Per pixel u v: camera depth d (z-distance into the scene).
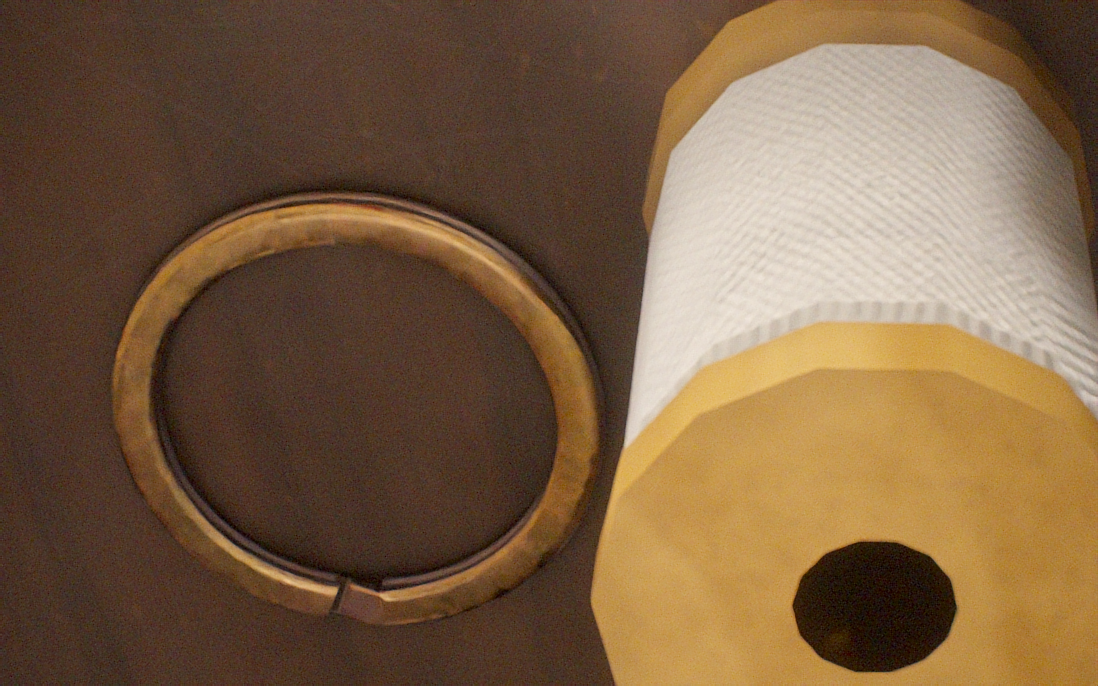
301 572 0.182
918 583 0.144
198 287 0.169
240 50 0.163
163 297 0.170
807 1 0.156
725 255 0.136
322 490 0.179
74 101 0.166
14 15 0.163
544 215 0.167
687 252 0.142
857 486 0.125
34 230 0.171
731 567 0.128
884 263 0.131
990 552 0.126
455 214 0.167
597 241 0.168
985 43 0.154
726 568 0.128
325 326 0.172
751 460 0.125
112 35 0.163
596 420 0.172
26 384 0.177
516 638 0.184
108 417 0.178
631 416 0.141
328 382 0.175
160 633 0.187
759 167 0.143
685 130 0.158
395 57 0.162
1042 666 0.129
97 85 0.165
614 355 0.172
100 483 0.181
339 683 0.188
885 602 0.143
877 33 0.154
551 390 0.171
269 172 0.167
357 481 0.179
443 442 0.176
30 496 0.182
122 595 0.185
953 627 0.129
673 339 0.135
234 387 0.176
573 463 0.174
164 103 0.165
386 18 0.161
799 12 0.155
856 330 0.124
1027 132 0.149
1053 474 0.124
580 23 0.160
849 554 0.147
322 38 0.162
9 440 0.179
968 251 0.133
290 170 0.167
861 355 0.122
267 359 0.174
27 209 0.170
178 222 0.169
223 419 0.177
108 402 0.177
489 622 0.184
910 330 0.124
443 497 0.179
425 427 0.176
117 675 0.189
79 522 0.182
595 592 0.129
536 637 0.184
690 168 0.151
